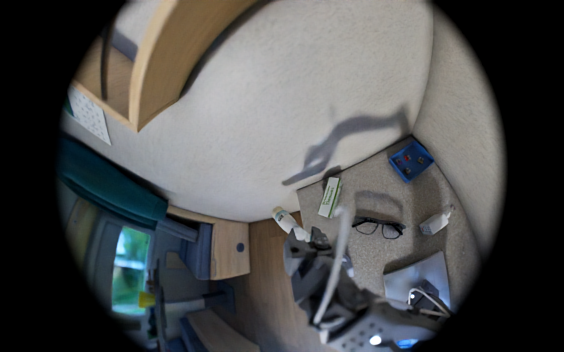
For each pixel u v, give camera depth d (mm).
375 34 50
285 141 212
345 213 52
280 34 69
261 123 172
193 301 376
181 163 214
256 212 636
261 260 683
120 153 120
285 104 149
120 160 135
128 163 157
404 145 216
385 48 61
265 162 258
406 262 104
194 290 640
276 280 538
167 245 720
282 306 403
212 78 99
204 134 168
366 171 278
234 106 140
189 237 485
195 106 123
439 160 116
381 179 239
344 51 82
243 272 626
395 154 218
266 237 767
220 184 318
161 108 76
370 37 56
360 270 166
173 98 88
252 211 609
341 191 304
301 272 94
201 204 463
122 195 138
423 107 117
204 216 632
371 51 72
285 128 187
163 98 67
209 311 538
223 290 675
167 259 610
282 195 442
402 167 203
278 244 683
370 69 95
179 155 193
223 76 101
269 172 294
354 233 226
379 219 186
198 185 309
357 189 275
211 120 150
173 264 633
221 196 395
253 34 66
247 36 67
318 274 72
